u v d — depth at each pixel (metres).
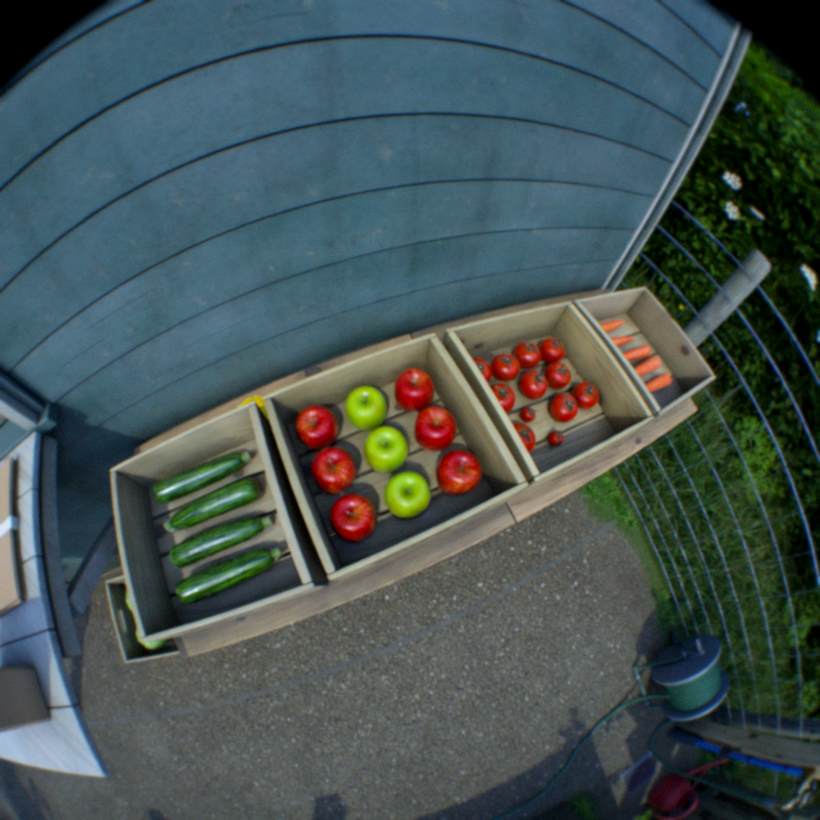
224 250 0.370
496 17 0.139
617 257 0.735
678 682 0.845
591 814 0.845
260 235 0.379
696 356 0.634
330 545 0.501
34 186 0.112
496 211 0.494
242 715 1.018
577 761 0.984
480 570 1.286
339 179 0.347
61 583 0.336
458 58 0.205
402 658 1.156
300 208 0.369
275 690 1.074
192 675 1.053
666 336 0.699
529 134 0.344
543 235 0.590
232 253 0.381
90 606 1.083
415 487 0.528
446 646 1.179
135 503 0.494
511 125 0.325
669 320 0.666
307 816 0.857
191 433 0.493
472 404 0.528
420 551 0.564
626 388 0.577
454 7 0.125
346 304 0.584
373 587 0.539
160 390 0.534
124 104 0.113
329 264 0.487
